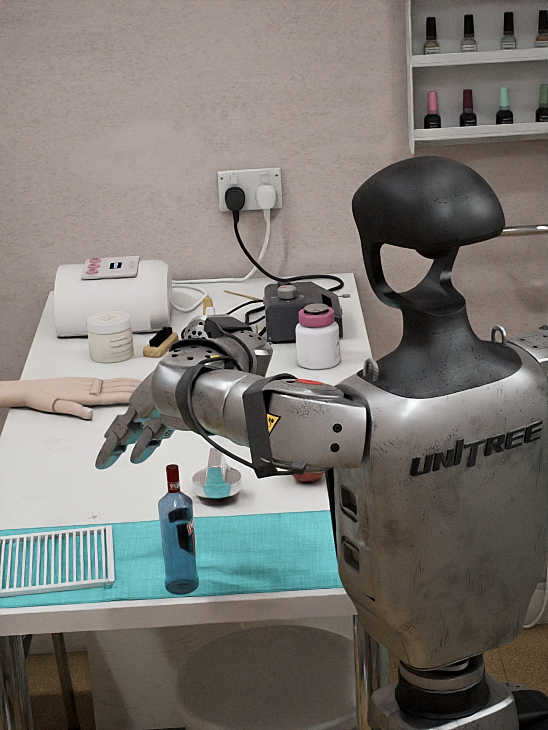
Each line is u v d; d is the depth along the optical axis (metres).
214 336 1.736
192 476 2.181
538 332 1.591
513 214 2.948
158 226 2.942
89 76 2.842
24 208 2.925
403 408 1.443
